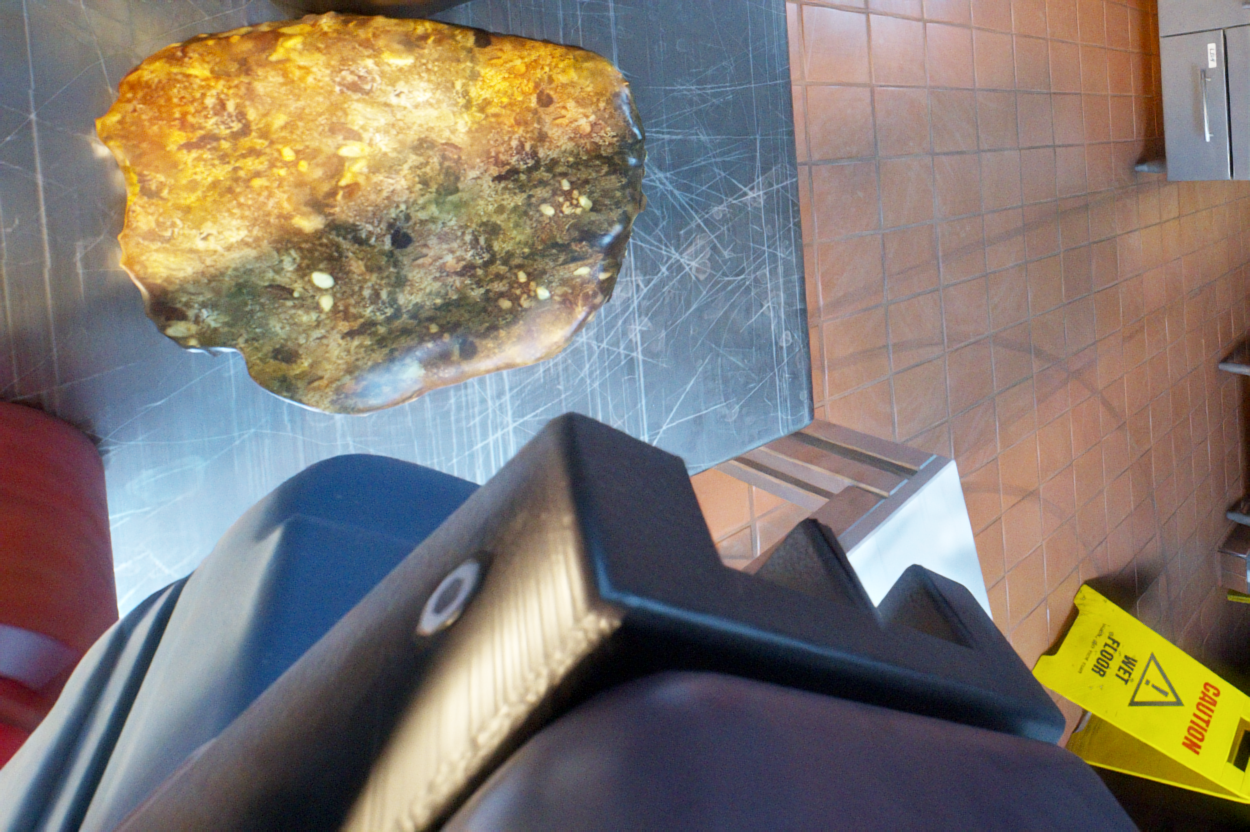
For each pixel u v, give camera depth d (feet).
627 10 0.909
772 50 1.081
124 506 0.577
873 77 4.821
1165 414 8.358
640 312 0.911
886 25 4.929
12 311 0.537
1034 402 6.233
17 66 0.542
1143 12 8.205
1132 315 7.762
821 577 0.187
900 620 0.227
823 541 0.197
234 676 0.175
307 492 0.243
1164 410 8.340
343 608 0.206
